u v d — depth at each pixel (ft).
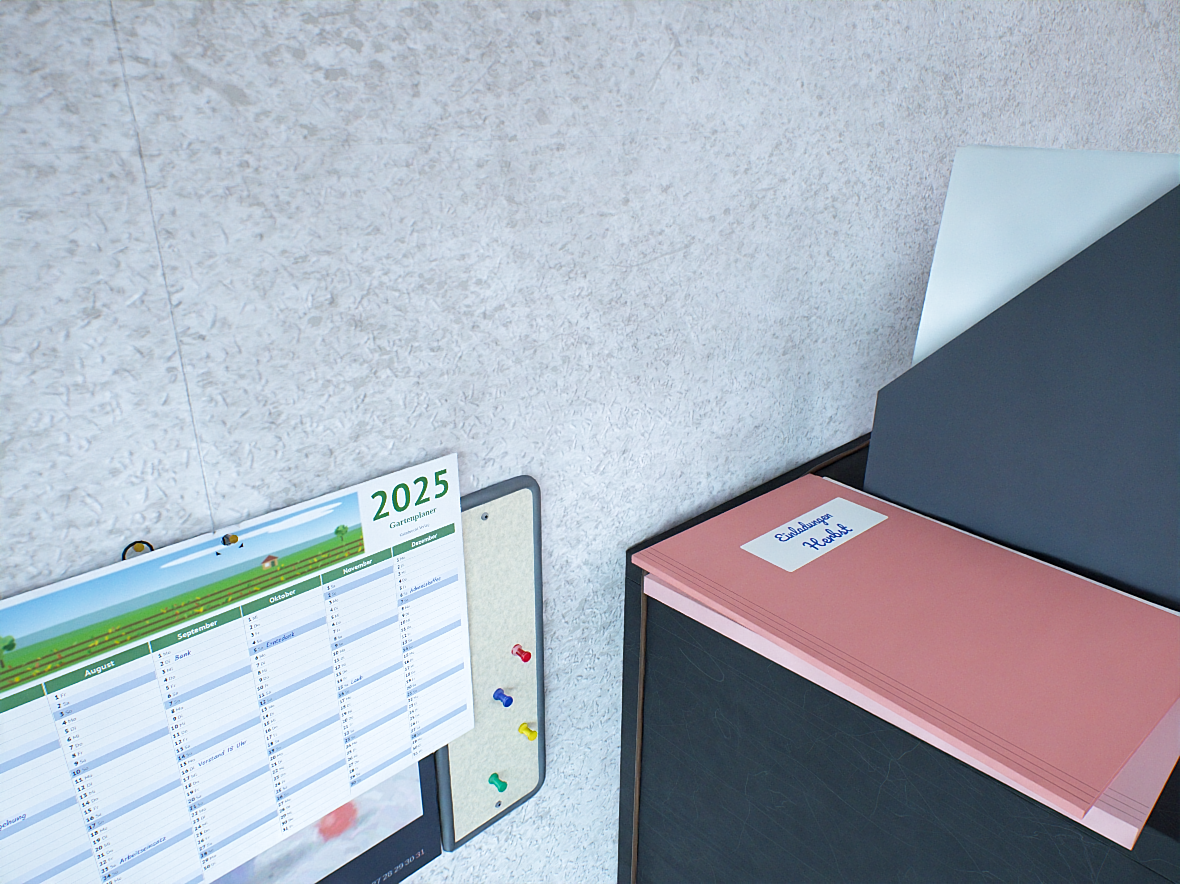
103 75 1.172
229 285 1.368
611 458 2.135
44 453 1.259
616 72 1.781
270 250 1.396
